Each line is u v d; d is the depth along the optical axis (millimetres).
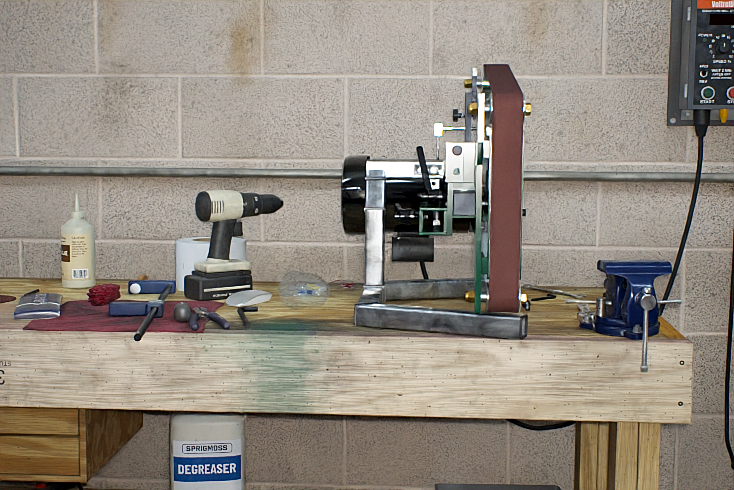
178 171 2679
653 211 2639
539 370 1874
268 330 1934
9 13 2699
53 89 2711
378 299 2042
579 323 2020
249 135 2689
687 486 2704
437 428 2733
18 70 2713
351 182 2354
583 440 2404
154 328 1937
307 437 2761
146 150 2711
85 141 2720
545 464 2724
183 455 2409
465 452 2735
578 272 2667
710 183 2622
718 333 2662
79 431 2061
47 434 2076
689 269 2648
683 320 2663
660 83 2606
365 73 2653
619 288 1914
